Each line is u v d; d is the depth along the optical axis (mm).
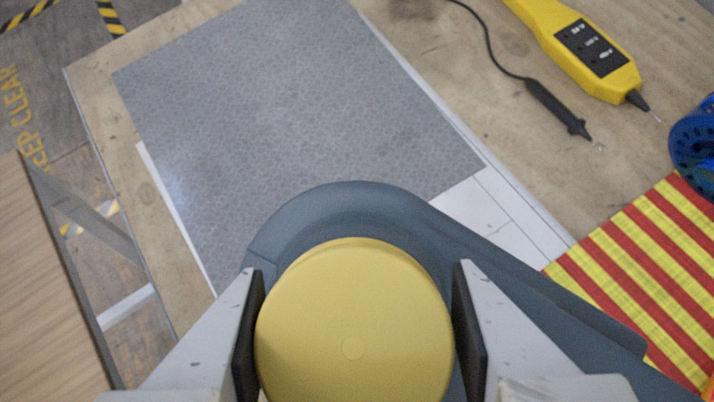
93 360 742
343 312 125
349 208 187
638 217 502
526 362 109
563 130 554
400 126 585
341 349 125
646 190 514
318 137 596
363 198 187
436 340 124
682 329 456
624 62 547
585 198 520
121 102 666
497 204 532
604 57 554
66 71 704
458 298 135
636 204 507
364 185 187
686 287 470
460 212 534
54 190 996
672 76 560
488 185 542
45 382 740
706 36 574
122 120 654
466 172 549
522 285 175
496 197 535
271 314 126
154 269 563
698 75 556
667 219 497
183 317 535
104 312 1407
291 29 669
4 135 1909
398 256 128
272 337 126
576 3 619
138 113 651
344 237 154
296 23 672
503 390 100
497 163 550
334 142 590
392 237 161
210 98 644
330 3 677
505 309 123
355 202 187
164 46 691
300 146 595
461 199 540
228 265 548
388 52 630
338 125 598
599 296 478
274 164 590
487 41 612
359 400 125
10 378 751
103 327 1402
